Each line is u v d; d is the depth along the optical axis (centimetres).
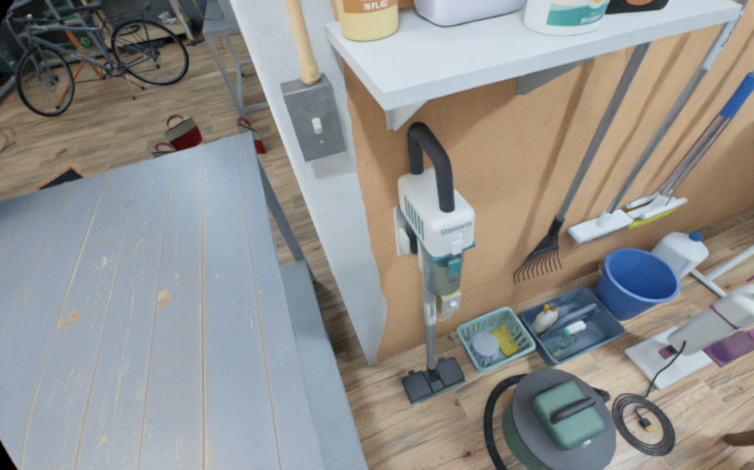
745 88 83.4
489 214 91.4
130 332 61.6
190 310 63.7
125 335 61.2
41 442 49.8
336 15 43.7
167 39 493.5
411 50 34.8
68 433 50.5
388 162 65.2
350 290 93.1
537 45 32.9
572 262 141.8
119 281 70.1
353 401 132.4
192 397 52.6
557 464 91.0
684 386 125.7
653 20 34.8
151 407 52.1
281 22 41.9
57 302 67.8
